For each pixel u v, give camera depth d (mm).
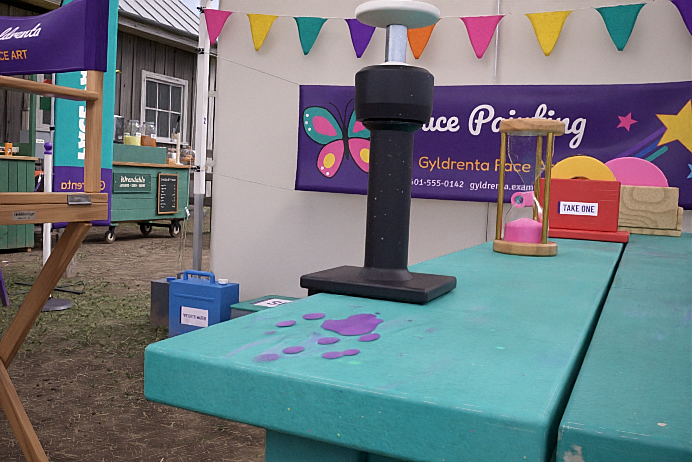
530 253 611
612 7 2512
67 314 3577
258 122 3304
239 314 2827
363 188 2979
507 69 2772
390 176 366
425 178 2875
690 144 2414
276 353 238
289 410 216
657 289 433
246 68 3317
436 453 195
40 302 1392
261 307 2842
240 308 2820
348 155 3016
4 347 1445
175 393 236
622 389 210
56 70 1388
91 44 1318
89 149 1336
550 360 243
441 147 2844
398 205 368
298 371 217
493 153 2755
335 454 243
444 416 193
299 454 250
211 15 3300
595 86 2552
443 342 265
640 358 250
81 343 3010
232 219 3391
